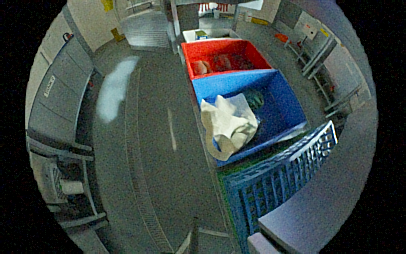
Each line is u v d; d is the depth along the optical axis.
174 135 0.802
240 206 0.180
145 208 0.587
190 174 0.701
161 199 0.622
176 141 0.786
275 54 1.241
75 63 0.462
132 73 1.055
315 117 0.864
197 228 0.429
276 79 0.588
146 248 0.385
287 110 0.564
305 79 1.095
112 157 0.715
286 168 0.298
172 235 0.495
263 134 0.590
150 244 0.420
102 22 0.893
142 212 0.576
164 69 1.052
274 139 0.393
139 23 0.775
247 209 0.255
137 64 1.110
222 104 0.577
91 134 0.778
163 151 0.757
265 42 1.363
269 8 1.373
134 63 1.123
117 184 0.631
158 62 1.100
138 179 0.669
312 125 0.826
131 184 0.647
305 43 0.852
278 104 0.639
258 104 0.608
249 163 0.419
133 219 0.520
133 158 0.728
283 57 1.237
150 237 0.461
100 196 0.550
